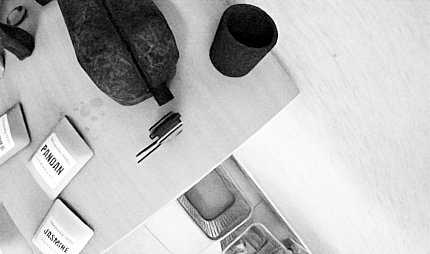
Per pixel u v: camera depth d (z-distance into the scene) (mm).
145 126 227
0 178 168
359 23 146
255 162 808
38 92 197
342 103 236
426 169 152
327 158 347
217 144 244
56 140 186
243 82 261
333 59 205
